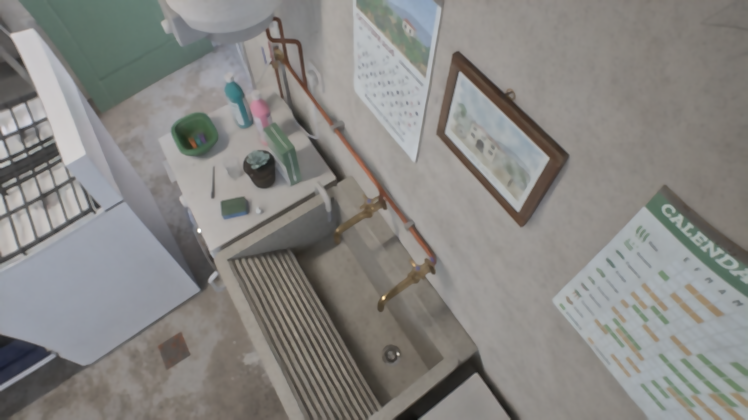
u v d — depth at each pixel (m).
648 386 0.703
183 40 1.166
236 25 1.123
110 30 2.683
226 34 1.191
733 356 0.547
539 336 0.971
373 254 1.492
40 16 2.371
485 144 0.803
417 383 1.282
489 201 0.897
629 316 0.673
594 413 0.903
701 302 0.544
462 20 0.715
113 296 1.898
